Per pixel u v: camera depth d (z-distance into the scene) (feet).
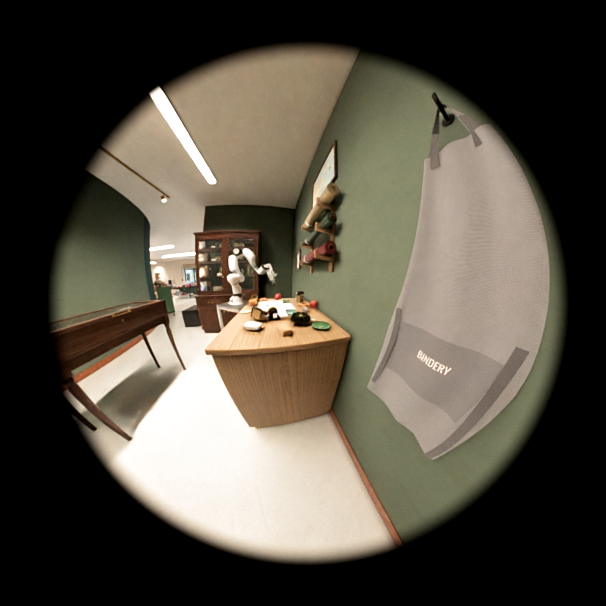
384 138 0.602
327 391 2.019
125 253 2.472
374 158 0.841
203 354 4.085
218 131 1.320
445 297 0.497
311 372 1.715
